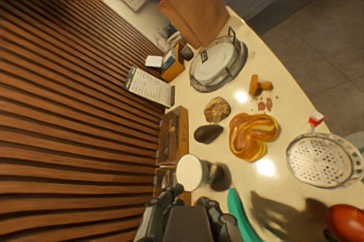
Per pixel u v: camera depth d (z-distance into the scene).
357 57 0.670
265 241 0.207
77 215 0.296
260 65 0.371
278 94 0.299
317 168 0.153
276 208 0.218
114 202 0.382
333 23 0.834
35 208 0.240
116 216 0.369
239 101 0.385
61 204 0.280
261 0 1.633
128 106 0.569
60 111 0.353
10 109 0.261
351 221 0.118
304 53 0.957
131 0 0.915
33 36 0.344
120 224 0.368
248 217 0.248
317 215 0.170
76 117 0.386
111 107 0.500
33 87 0.313
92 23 0.559
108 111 0.492
